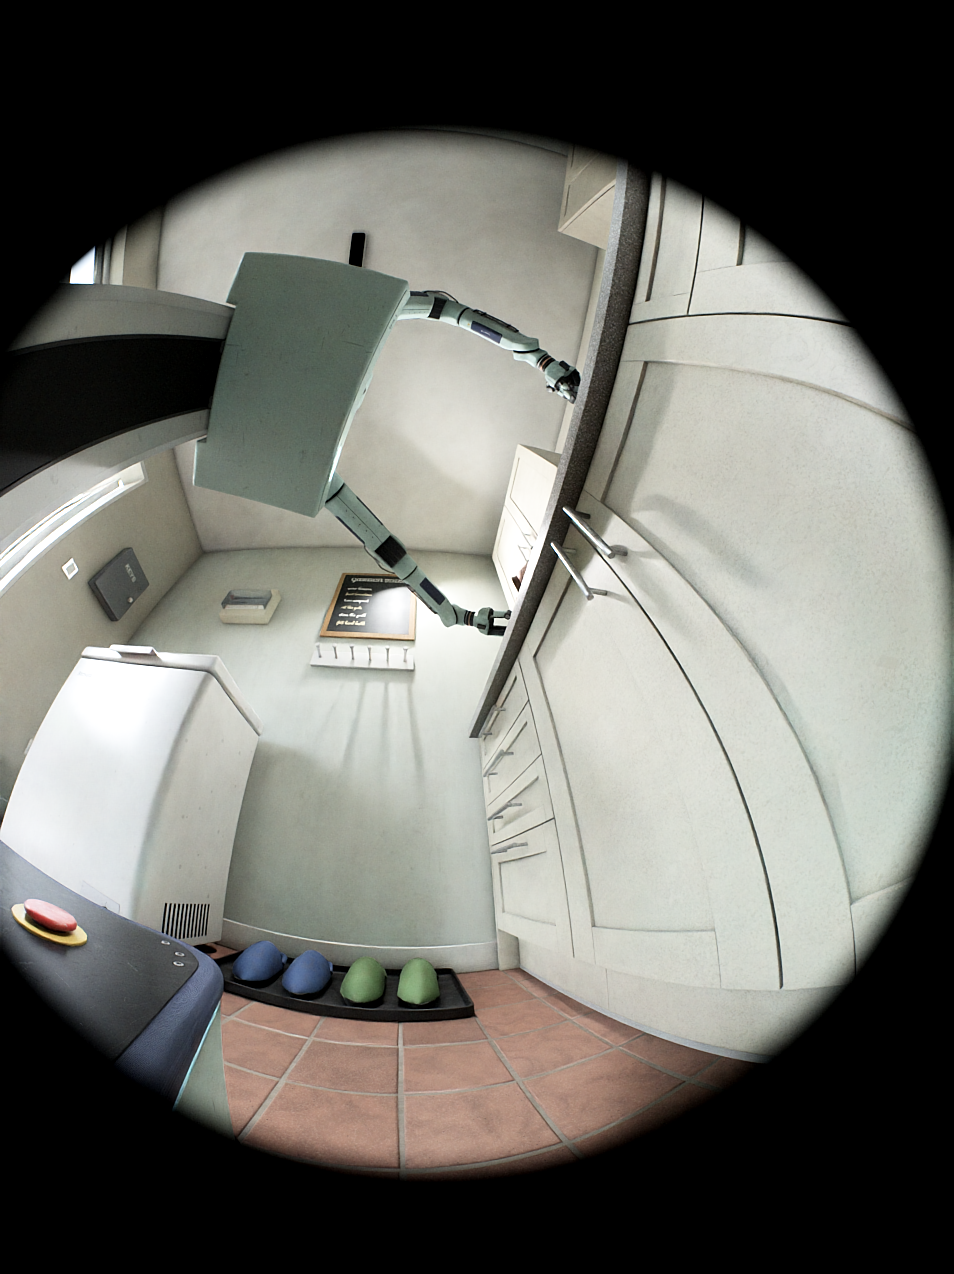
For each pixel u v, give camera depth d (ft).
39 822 0.793
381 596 5.661
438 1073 0.475
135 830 1.199
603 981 0.901
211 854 1.882
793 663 0.424
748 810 0.486
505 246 1.969
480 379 4.193
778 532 0.438
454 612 3.710
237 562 6.284
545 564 1.909
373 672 4.477
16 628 1.501
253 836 2.633
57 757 1.236
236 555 6.513
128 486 3.520
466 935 2.221
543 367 1.954
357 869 2.618
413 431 5.004
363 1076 0.418
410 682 4.426
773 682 0.488
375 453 5.310
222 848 2.078
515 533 4.964
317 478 1.647
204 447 1.328
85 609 2.965
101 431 0.505
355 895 2.417
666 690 0.913
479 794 3.370
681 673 0.843
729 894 0.427
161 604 5.022
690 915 0.540
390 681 4.399
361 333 0.996
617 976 0.832
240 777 2.658
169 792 1.536
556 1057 0.484
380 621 5.174
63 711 1.534
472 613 3.633
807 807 0.296
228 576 5.861
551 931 1.322
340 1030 0.794
